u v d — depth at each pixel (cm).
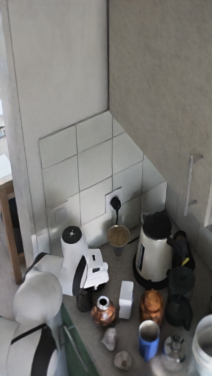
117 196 180.6
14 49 127.9
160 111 125.4
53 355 104.5
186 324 160.9
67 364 222.8
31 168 152.6
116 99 148.7
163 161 131.6
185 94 112.0
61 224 172.7
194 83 107.3
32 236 168.3
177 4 104.3
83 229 181.0
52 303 114.4
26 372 102.4
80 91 148.0
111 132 163.4
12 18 122.9
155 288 176.1
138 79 131.7
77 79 145.0
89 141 159.8
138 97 134.7
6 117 149.8
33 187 157.2
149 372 154.3
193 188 120.7
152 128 132.2
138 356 158.6
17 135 142.8
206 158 111.4
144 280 177.4
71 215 173.3
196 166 116.5
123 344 162.0
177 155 123.6
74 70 142.7
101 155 166.3
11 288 290.7
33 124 144.3
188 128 115.1
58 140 152.0
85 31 137.7
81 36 137.8
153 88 125.4
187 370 154.1
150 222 169.7
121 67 139.2
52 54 135.5
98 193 175.5
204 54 100.6
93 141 160.8
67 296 176.5
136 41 126.5
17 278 289.6
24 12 123.9
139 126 139.3
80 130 155.1
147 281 176.6
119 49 137.1
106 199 178.1
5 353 103.0
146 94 129.9
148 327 159.1
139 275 178.7
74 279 139.8
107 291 177.5
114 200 178.7
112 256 188.8
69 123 152.0
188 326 156.9
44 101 142.3
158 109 126.1
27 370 102.2
